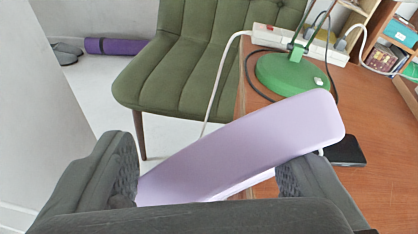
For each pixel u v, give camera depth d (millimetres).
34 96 212
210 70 710
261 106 327
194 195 84
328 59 488
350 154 361
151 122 920
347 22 1368
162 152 902
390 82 629
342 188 83
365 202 345
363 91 508
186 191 83
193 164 79
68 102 309
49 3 533
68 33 701
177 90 602
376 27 1269
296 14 807
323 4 1217
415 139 523
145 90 541
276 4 757
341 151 354
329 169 88
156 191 81
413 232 372
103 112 790
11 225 191
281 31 410
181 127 999
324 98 82
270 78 336
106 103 811
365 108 472
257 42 393
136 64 538
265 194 270
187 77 645
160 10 596
